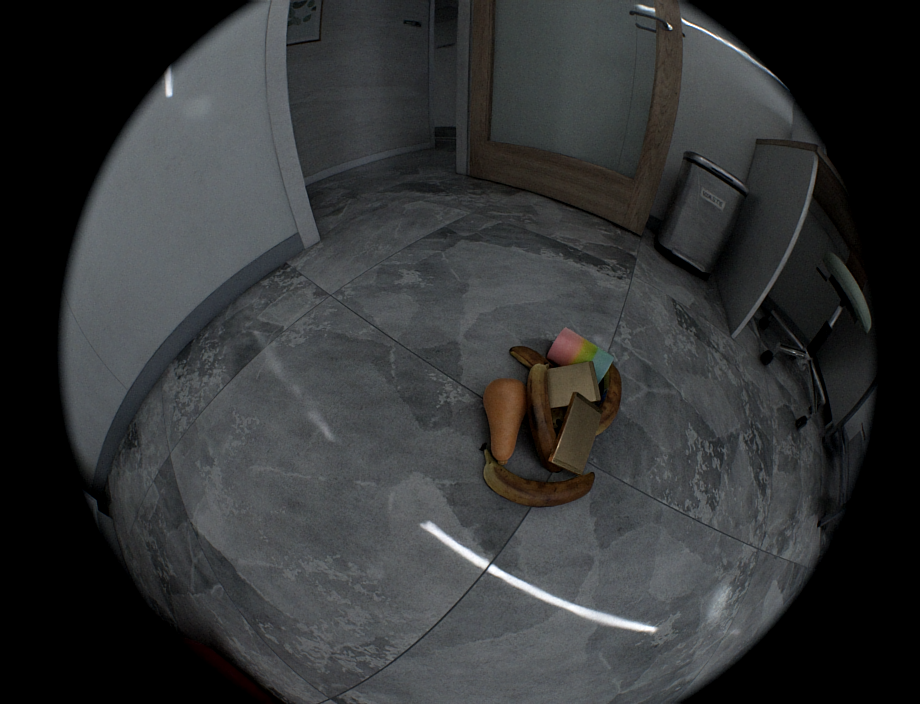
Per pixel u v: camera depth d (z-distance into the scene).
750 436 0.322
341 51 0.785
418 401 0.402
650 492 0.297
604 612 0.186
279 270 0.659
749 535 0.181
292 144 0.470
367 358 0.452
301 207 0.632
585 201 0.936
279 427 0.354
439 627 0.190
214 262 0.469
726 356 0.472
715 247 0.603
